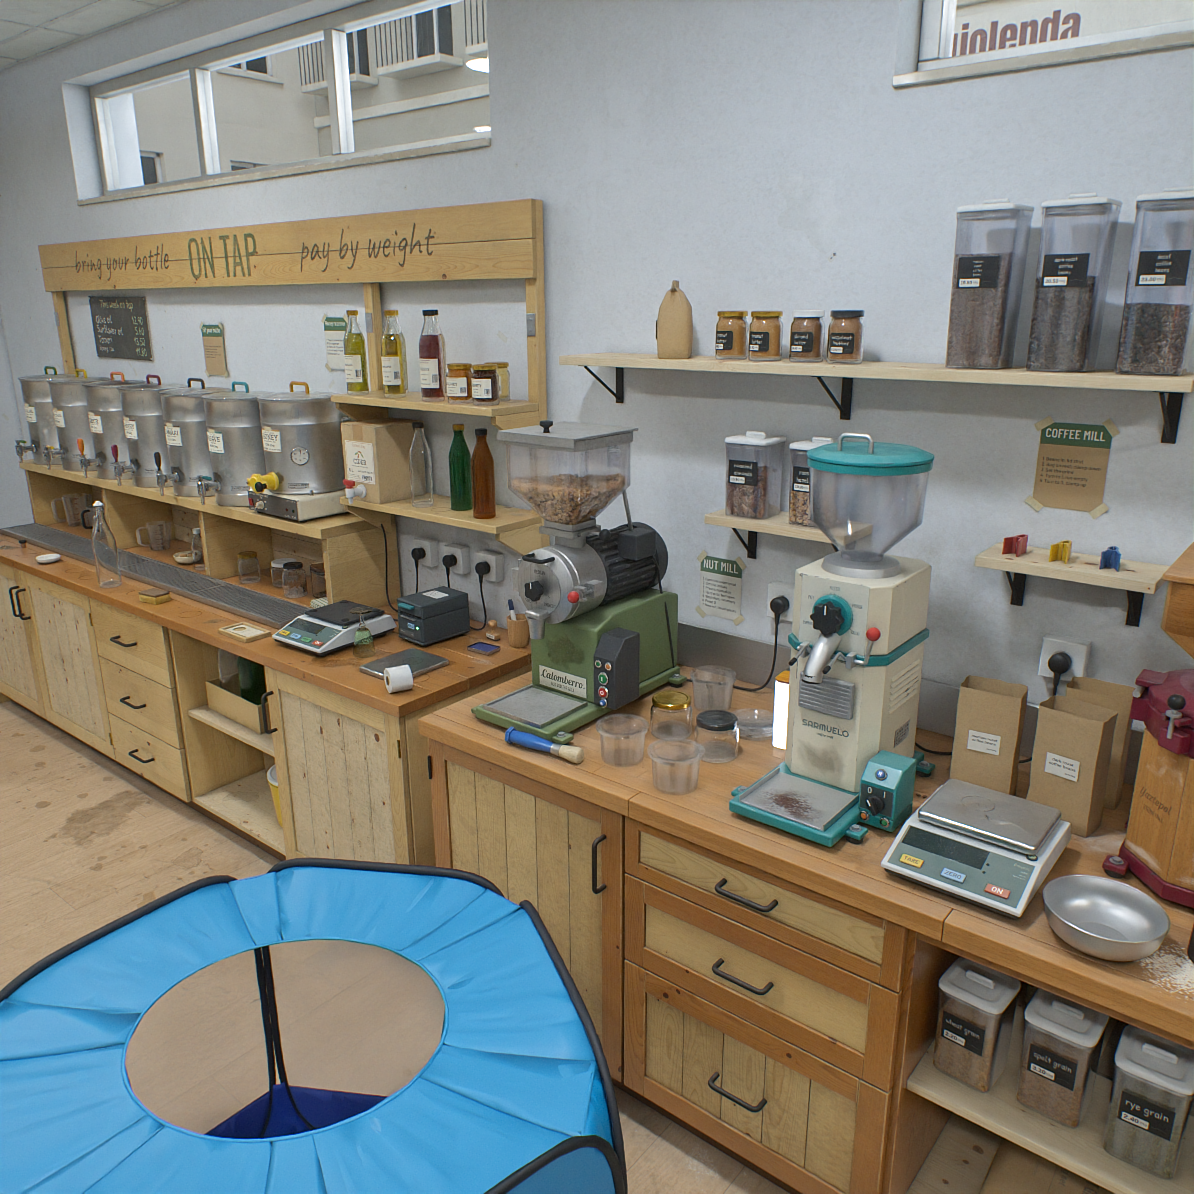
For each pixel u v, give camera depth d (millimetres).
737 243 2271
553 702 2291
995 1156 1895
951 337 1877
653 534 2318
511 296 2750
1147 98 1708
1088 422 1887
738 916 1855
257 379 3641
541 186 2594
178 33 3458
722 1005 1935
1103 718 1788
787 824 1782
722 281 2318
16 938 2873
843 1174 1845
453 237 2741
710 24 2189
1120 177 1761
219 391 3534
